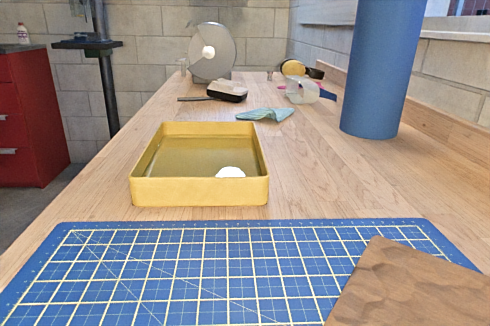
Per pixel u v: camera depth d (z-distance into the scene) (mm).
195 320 253
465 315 261
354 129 674
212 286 286
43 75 2244
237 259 319
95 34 1785
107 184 463
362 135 667
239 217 391
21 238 347
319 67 1471
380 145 632
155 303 268
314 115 827
